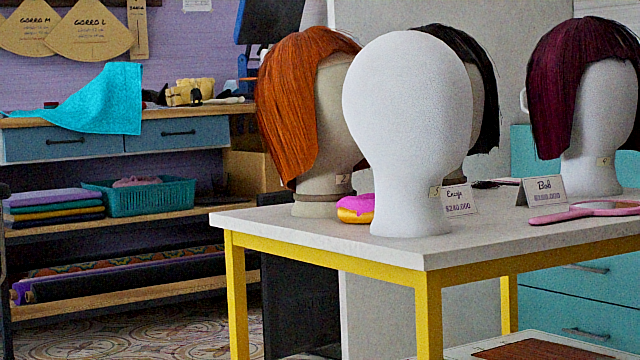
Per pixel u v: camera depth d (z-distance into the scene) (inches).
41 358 148.99
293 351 136.73
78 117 149.25
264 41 181.67
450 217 61.41
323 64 62.27
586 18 68.26
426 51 53.81
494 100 70.29
